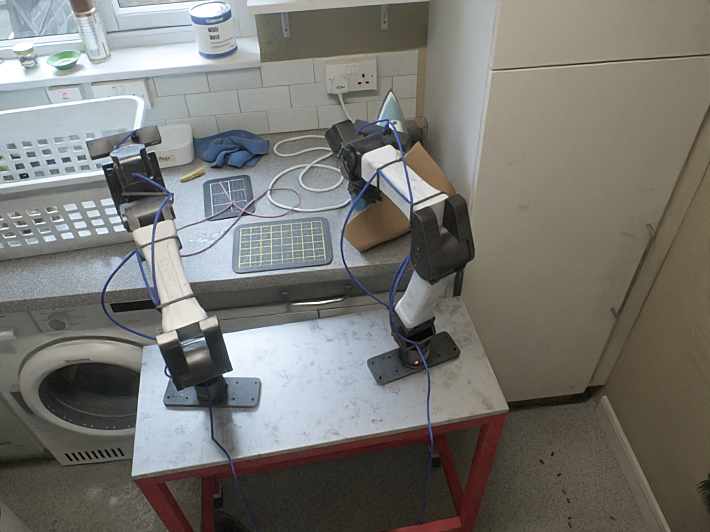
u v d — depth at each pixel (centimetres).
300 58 163.5
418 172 135.7
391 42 163.0
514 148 123.6
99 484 193.0
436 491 187.4
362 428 115.3
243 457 111.9
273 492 189.2
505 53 108.3
